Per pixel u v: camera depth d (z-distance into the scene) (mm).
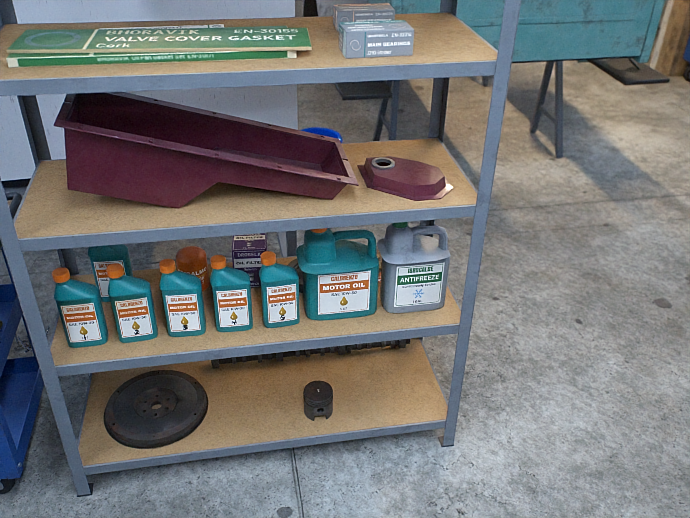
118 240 1665
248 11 2094
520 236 3432
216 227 1693
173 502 2101
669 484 2190
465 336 2039
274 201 1795
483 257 3266
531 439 2332
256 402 2288
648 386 2556
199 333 1950
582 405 2468
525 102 4989
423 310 2062
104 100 1773
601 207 3694
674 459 2274
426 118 4709
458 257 3263
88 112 1779
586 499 2136
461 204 1797
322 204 1786
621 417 2424
